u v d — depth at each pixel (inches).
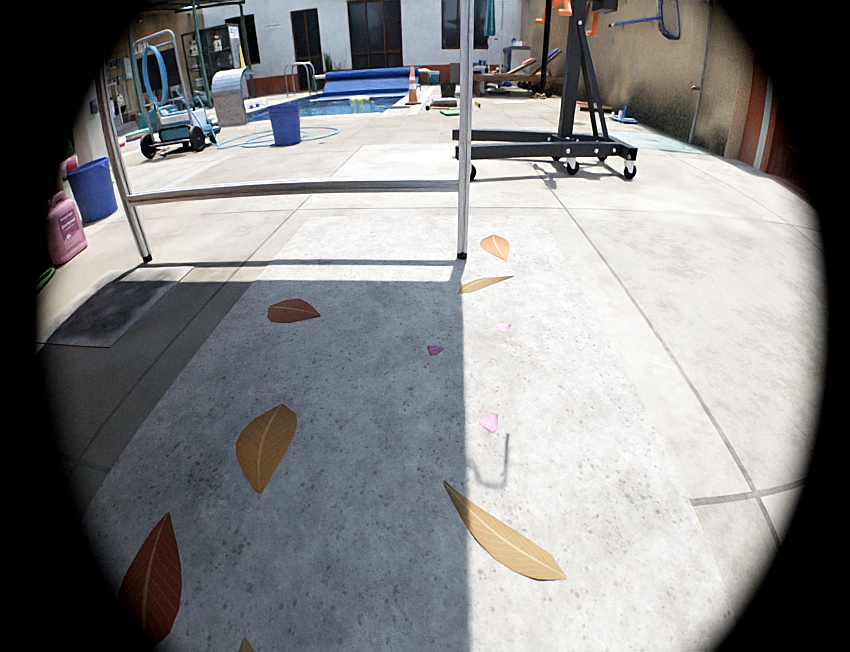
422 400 25.78
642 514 18.59
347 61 443.20
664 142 115.13
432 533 18.44
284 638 14.53
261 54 439.77
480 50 430.86
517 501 19.69
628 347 30.13
